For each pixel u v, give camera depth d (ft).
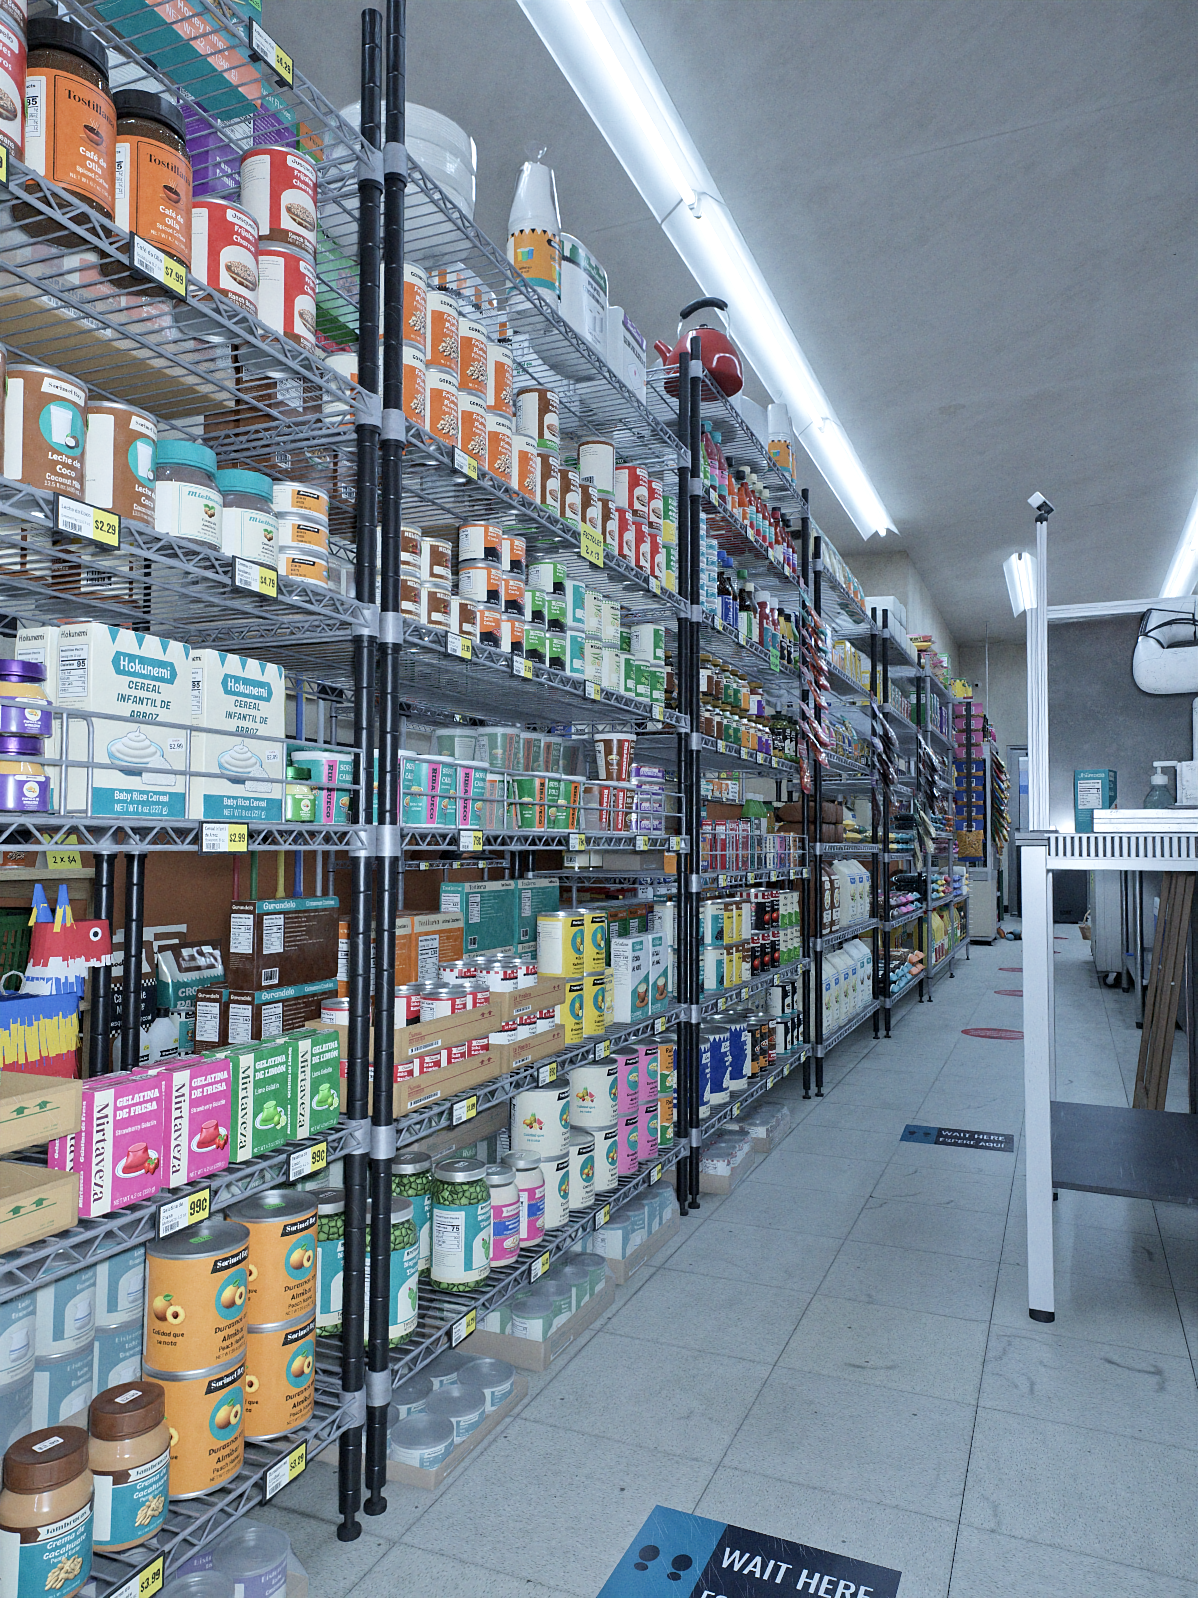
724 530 9.816
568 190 14.440
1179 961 8.890
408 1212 4.792
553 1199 6.160
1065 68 12.223
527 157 13.766
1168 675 6.363
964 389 20.605
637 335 7.491
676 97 12.668
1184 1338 6.148
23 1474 3.130
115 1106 3.315
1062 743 8.740
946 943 21.699
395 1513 4.490
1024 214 14.973
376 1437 4.492
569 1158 6.312
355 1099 4.391
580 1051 6.316
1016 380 20.215
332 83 12.489
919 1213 8.157
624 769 7.419
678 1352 5.900
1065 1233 7.774
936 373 19.915
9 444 3.116
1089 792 7.321
